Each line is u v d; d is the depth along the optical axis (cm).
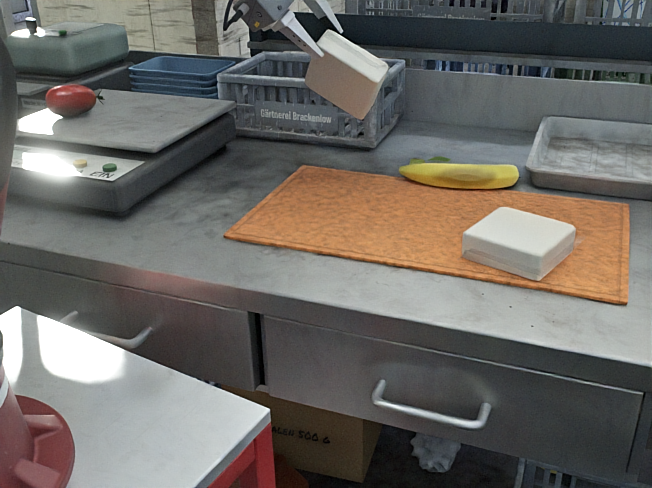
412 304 76.9
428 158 117.9
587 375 69.5
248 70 133.8
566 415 73.6
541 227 84.0
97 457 59.7
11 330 77.4
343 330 78.6
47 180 98.6
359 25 143.2
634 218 95.3
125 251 89.6
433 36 138.6
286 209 99.1
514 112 129.3
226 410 64.7
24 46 137.0
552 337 70.8
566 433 74.6
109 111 117.2
